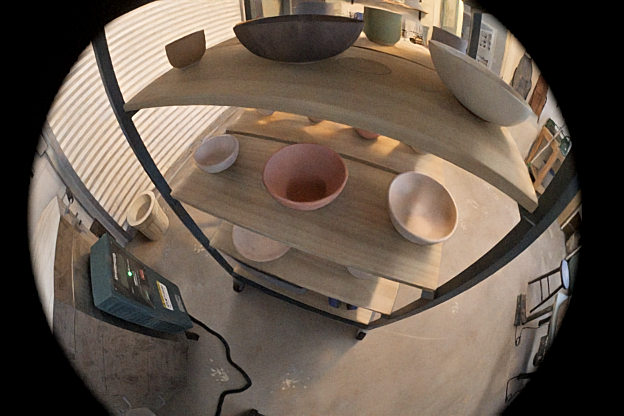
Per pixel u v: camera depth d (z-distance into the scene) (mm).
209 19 987
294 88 168
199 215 1339
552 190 79
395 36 273
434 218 389
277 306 1047
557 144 721
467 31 3252
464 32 3518
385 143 526
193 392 747
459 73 119
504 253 164
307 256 666
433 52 136
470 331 860
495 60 1896
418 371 799
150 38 655
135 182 1174
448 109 161
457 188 1407
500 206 1311
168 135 1338
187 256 1191
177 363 616
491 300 932
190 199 451
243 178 474
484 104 122
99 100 584
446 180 1447
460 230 1221
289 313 1028
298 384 825
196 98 187
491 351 731
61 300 157
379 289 603
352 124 157
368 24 270
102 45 98
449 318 935
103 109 650
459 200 1348
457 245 1167
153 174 398
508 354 653
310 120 580
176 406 659
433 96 173
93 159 733
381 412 689
